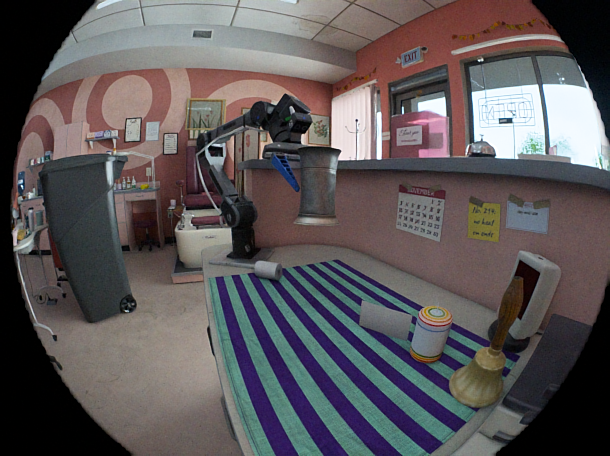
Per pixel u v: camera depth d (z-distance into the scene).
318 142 4.170
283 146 0.507
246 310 0.427
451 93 2.081
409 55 2.424
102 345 0.975
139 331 1.239
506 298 0.187
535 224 0.308
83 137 2.273
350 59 3.383
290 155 0.517
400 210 0.629
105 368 0.803
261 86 3.571
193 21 2.222
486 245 0.406
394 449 0.149
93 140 2.423
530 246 0.318
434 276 0.531
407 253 0.613
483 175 0.406
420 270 0.572
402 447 0.149
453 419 0.169
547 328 0.162
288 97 0.530
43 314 0.885
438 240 0.519
